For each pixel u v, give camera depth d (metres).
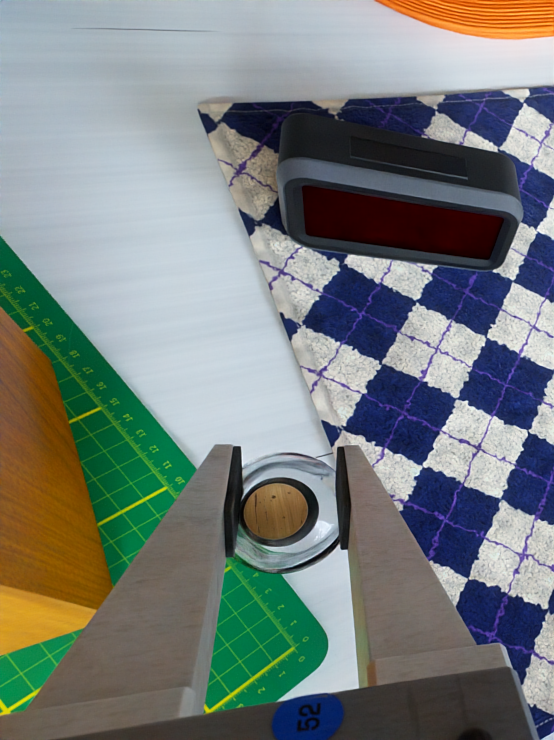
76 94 0.371
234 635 0.306
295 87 0.418
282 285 0.368
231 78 0.405
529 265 0.428
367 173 0.332
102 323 0.336
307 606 0.322
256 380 0.350
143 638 0.124
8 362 0.260
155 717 0.107
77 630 0.289
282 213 0.352
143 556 0.142
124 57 0.387
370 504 0.174
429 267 0.402
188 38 0.404
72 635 0.288
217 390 0.342
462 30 0.473
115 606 0.129
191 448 0.329
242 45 0.415
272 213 0.380
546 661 0.346
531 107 0.472
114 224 0.354
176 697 0.111
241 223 0.377
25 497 0.230
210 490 0.166
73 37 0.381
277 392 0.351
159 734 0.092
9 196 0.342
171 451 0.323
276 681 0.305
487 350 0.397
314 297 0.371
